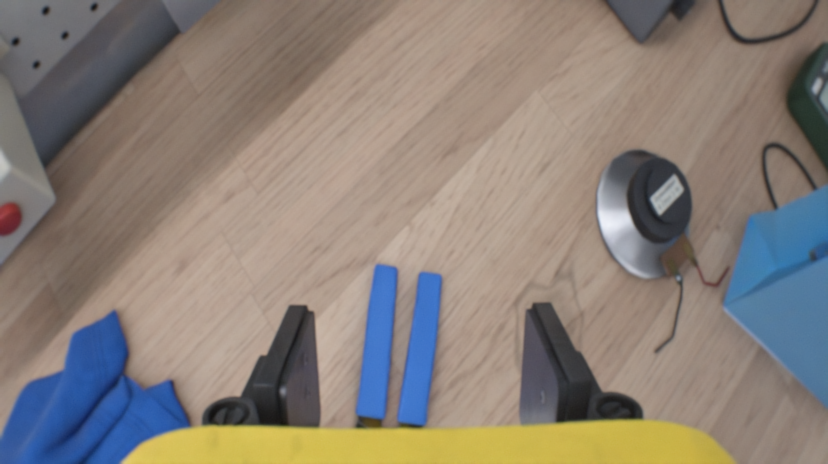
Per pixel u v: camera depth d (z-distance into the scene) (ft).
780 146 1.433
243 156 1.312
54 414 1.007
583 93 1.424
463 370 1.231
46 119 1.249
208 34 1.384
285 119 1.342
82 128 1.299
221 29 1.390
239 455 0.225
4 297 1.173
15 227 0.778
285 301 1.238
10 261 1.197
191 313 1.212
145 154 1.293
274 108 1.347
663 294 1.309
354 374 1.211
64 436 1.021
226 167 1.302
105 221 1.245
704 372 1.268
